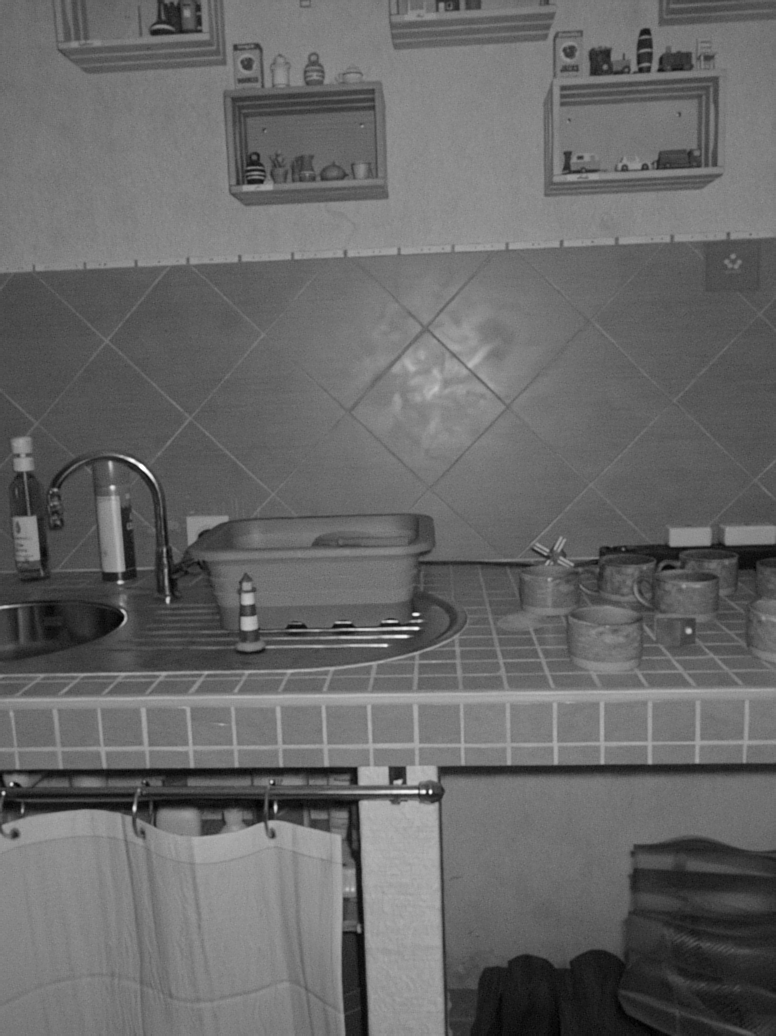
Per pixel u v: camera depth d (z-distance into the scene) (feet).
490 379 5.466
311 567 4.143
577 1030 5.425
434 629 4.180
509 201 5.328
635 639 3.455
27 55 5.365
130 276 5.501
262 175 5.032
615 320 5.368
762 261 5.265
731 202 5.254
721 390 5.394
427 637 4.054
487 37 5.080
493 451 5.534
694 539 5.118
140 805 6.086
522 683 3.361
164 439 5.648
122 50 4.996
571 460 5.514
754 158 5.209
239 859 3.250
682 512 5.522
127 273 5.499
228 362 5.548
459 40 5.109
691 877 4.018
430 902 3.471
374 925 3.501
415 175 5.338
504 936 6.074
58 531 5.785
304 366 5.523
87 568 5.812
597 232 5.326
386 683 3.418
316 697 3.326
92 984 3.538
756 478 5.466
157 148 5.403
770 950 3.650
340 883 3.203
